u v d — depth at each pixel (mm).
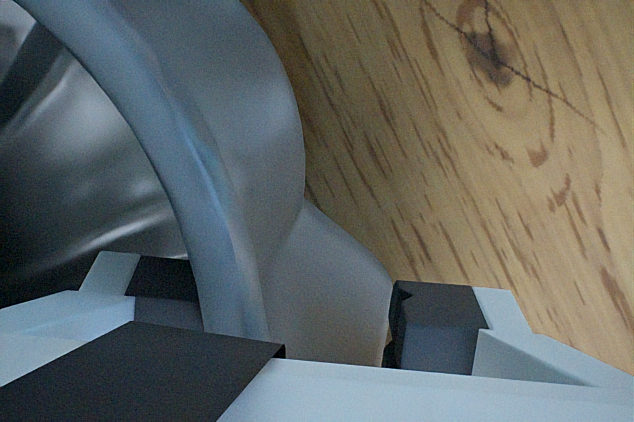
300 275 152
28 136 213
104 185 217
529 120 194
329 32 199
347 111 204
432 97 198
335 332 147
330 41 200
